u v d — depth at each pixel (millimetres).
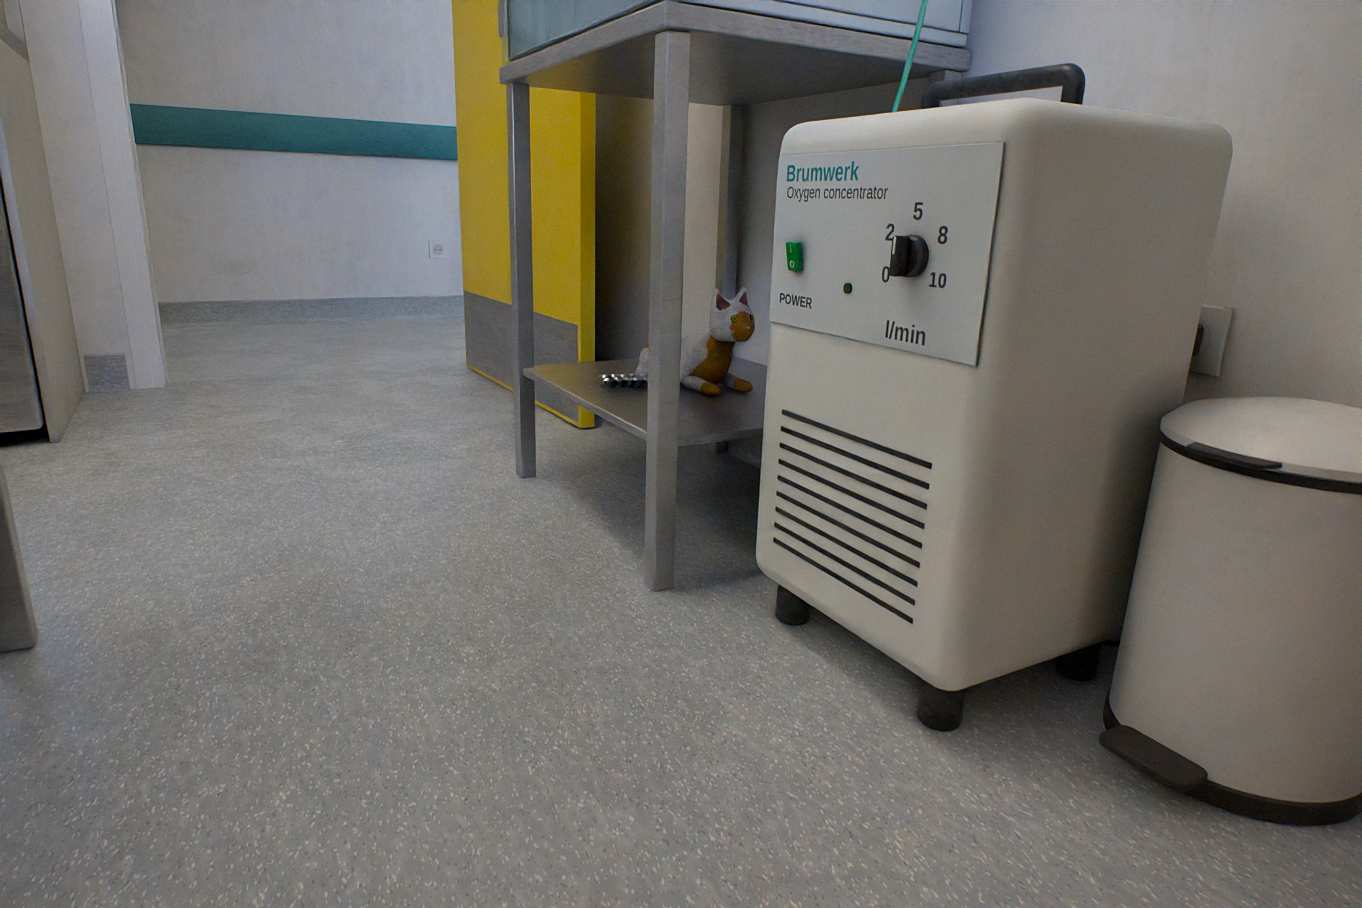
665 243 1129
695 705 985
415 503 1613
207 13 3416
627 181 2351
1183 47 1022
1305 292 938
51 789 813
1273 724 795
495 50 2347
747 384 1533
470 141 2614
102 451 1875
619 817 800
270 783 831
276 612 1174
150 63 3370
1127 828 805
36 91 2198
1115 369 875
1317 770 798
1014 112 741
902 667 1081
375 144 3819
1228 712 813
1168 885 737
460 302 4213
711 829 788
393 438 2048
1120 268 836
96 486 1652
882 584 951
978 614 872
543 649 1098
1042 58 1190
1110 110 791
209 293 3680
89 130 2272
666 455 1218
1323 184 911
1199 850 780
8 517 1018
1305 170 925
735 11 1087
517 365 1712
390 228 3967
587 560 1378
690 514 1600
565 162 2047
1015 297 778
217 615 1160
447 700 979
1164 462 862
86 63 2232
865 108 1507
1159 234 852
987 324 789
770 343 1094
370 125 3790
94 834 758
